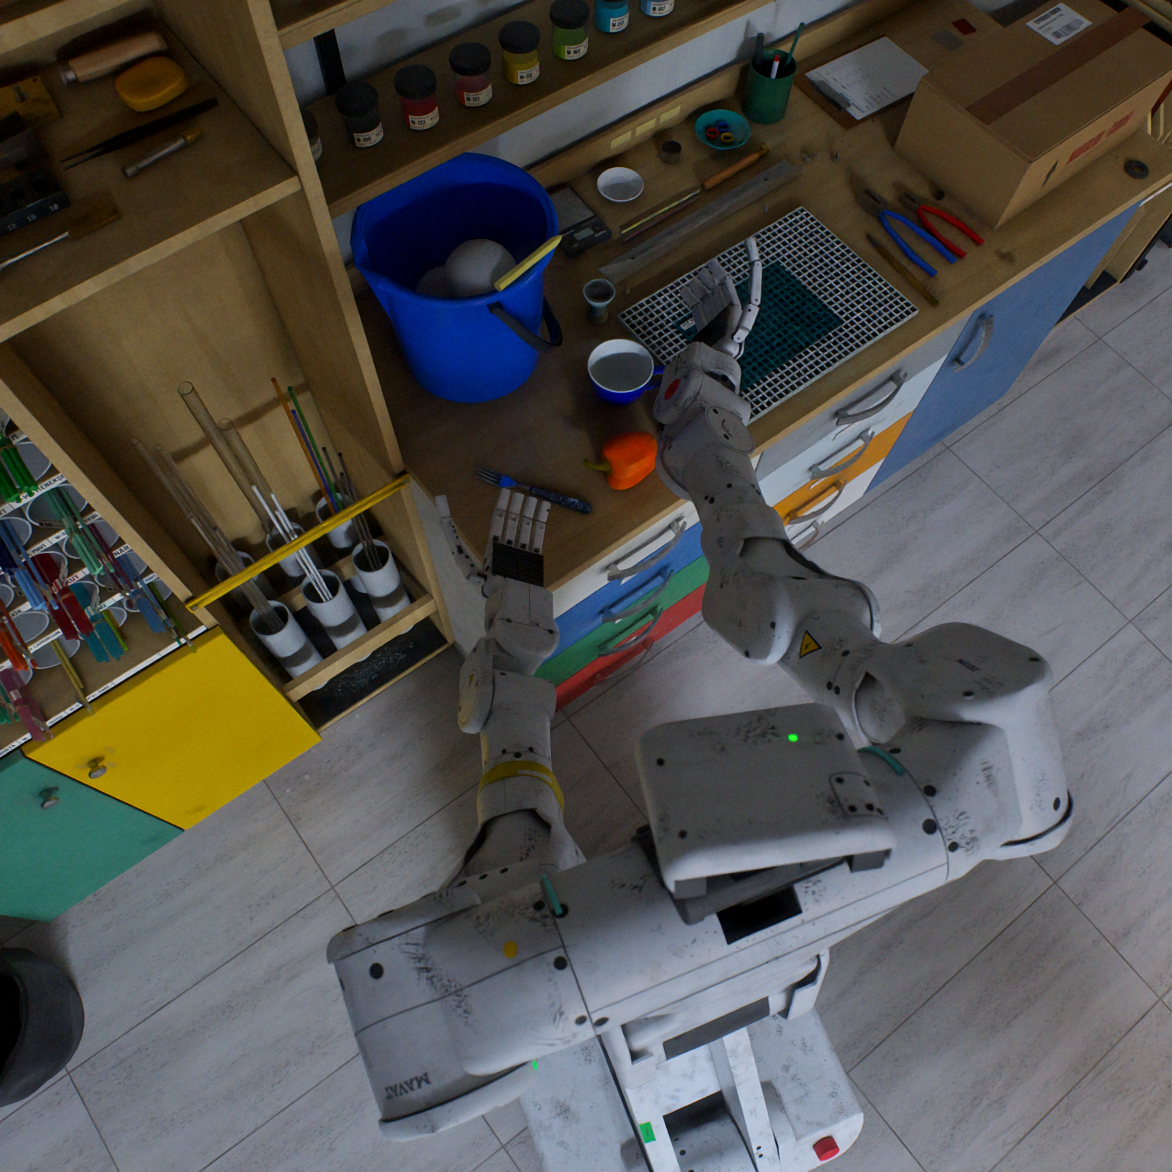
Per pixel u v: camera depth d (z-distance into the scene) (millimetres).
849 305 1579
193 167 939
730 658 2282
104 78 990
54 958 1982
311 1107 1883
